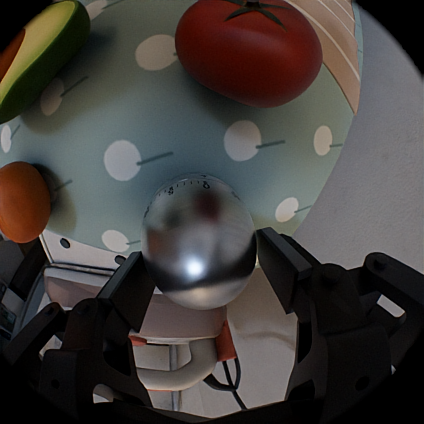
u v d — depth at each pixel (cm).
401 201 5.8
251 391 11.7
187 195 5.8
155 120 7.8
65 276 13.3
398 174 6.2
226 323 15.2
